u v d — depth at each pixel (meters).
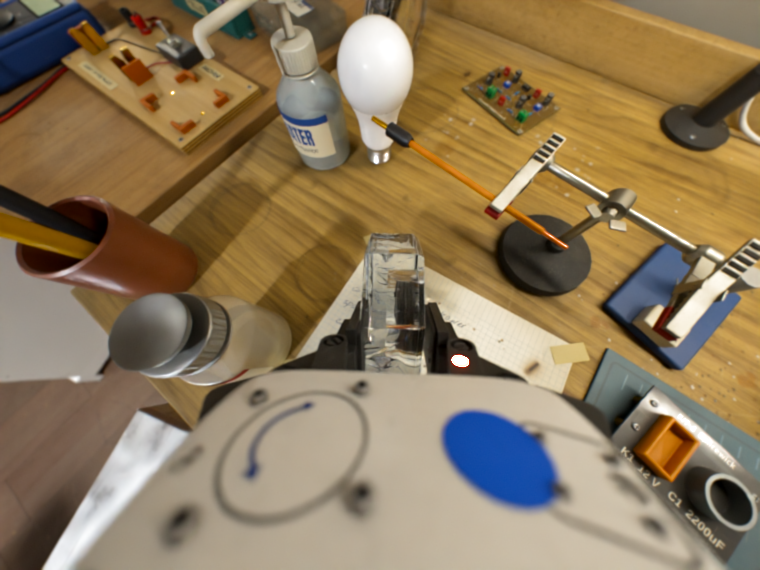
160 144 0.288
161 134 0.280
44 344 0.772
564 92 0.301
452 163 0.269
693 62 0.258
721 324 0.207
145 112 0.289
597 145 0.273
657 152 0.268
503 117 0.284
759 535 0.160
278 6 0.161
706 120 0.258
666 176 0.257
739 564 0.156
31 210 0.154
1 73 0.310
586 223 0.172
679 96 0.282
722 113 0.248
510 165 0.267
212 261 0.237
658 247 0.228
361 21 0.161
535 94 0.290
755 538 0.160
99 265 0.159
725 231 0.235
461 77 0.314
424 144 0.279
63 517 0.821
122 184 0.270
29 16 0.313
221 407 0.060
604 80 0.306
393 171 0.268
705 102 0.274
